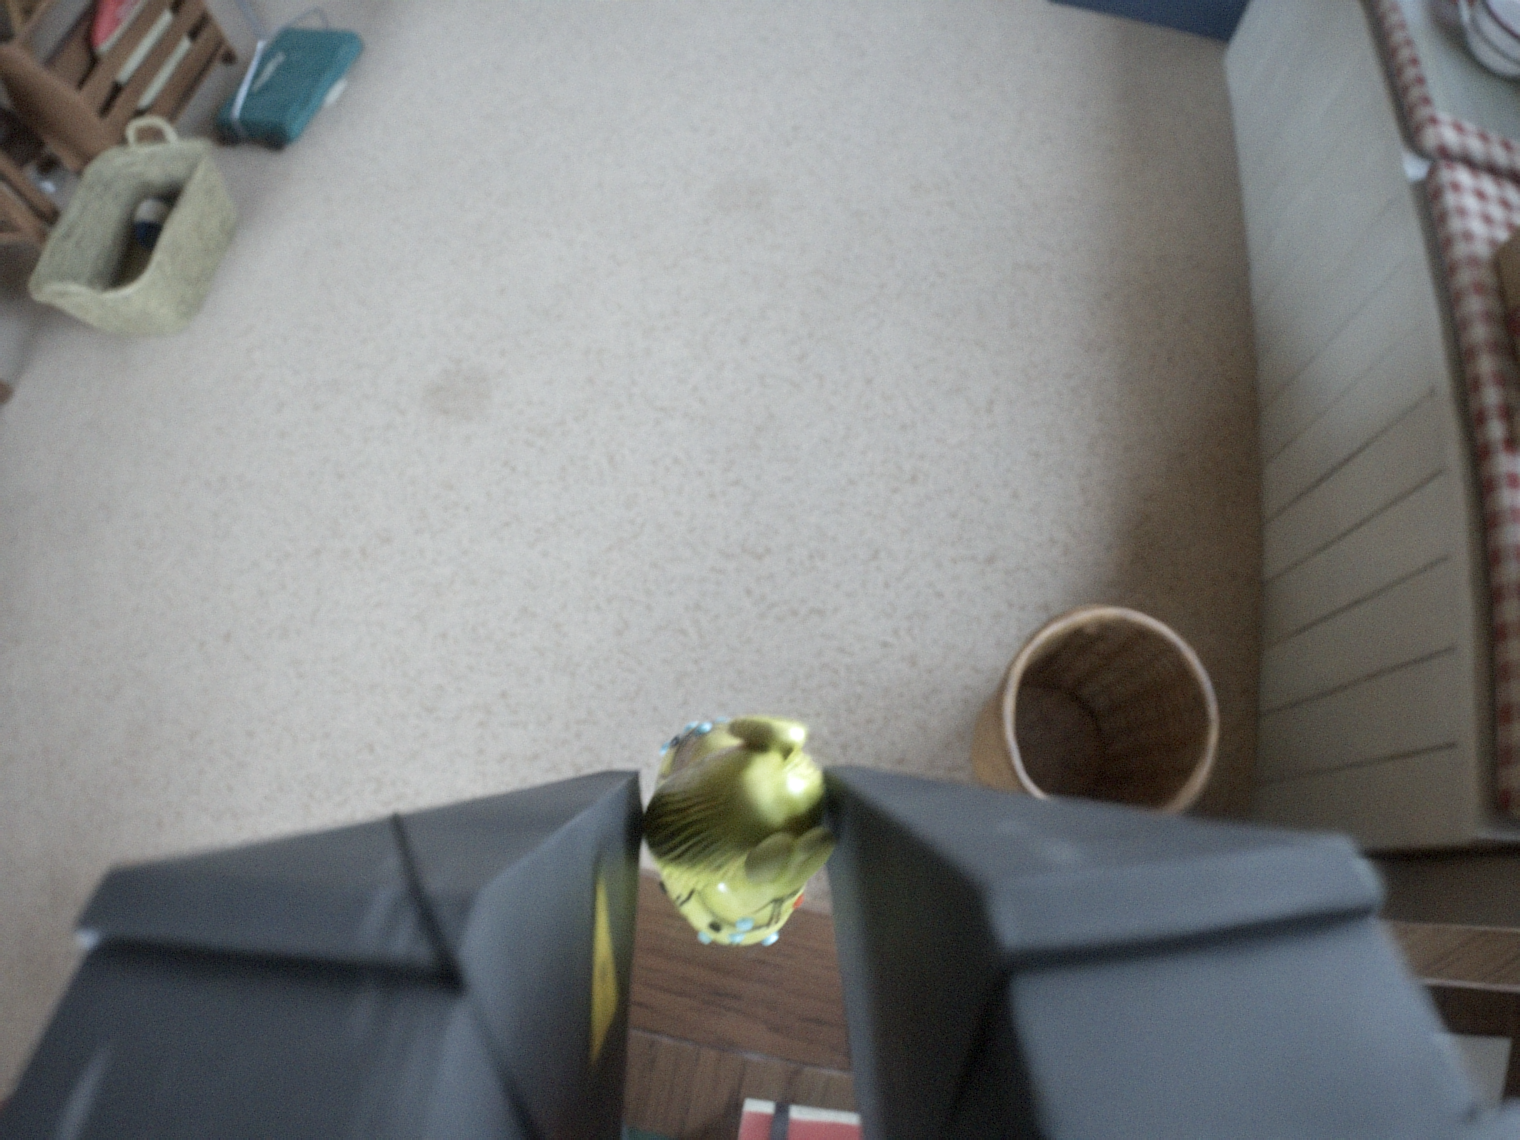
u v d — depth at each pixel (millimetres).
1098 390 1240
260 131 1405
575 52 1485
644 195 1365
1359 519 906
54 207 1296
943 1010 56
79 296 1150
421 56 1502
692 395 1245
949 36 1484
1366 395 918
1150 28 1503
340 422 1246
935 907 59
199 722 1104
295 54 1443
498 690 1117
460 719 1105
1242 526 1172
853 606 1145
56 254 1207
